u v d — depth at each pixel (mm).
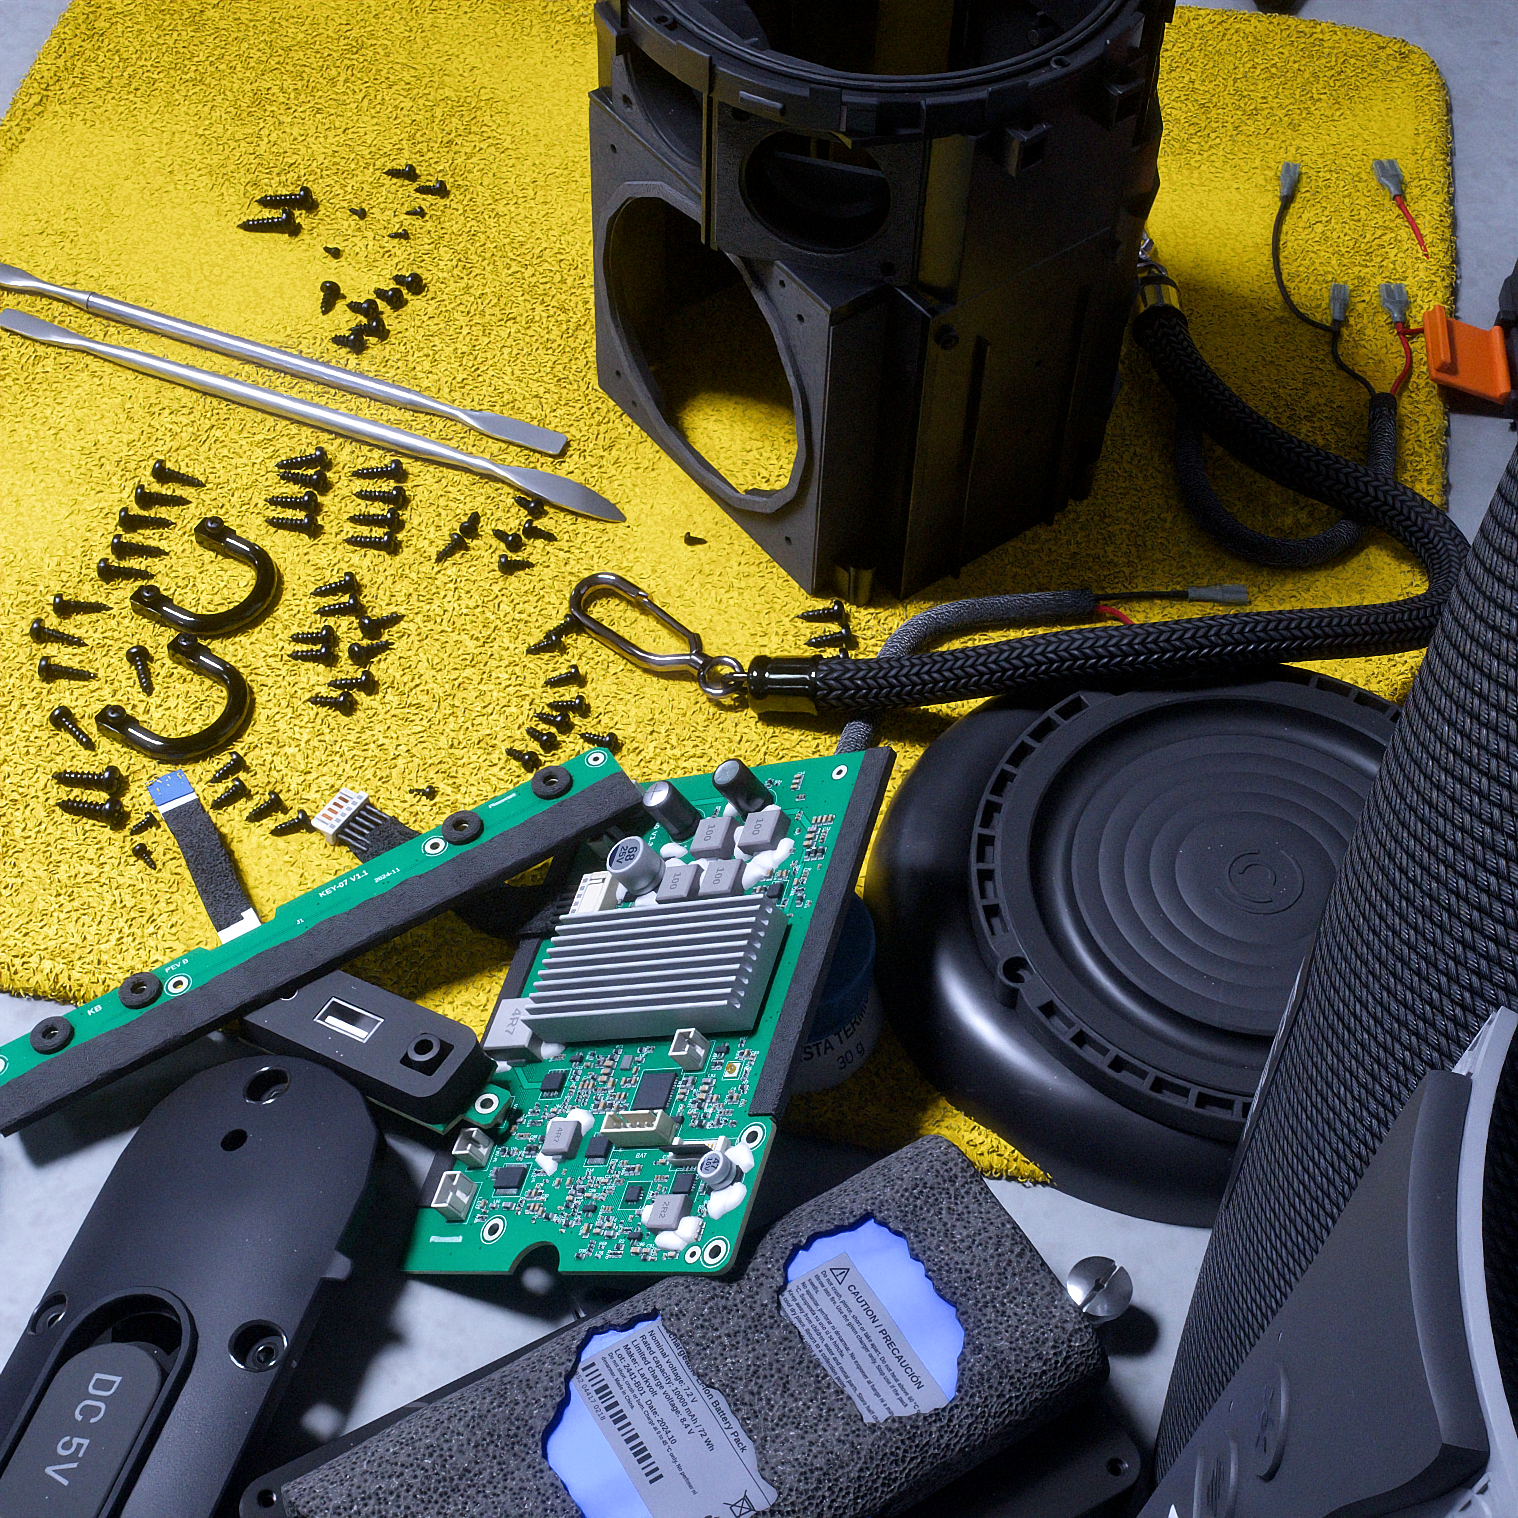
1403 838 308
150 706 595
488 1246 500
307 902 545
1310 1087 349
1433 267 702
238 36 753
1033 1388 456
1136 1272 518
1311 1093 348
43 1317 501
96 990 546
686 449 640
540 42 756
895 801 573
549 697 601
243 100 735
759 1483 442
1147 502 645
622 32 533
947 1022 532
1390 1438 262
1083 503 646
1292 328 689
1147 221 714
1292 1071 361
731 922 501
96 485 639
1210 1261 423
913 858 555
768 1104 479
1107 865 544
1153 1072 512
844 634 610
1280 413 668
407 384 665
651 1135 487
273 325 677
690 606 621
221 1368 474
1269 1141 374
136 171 713
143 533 630
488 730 594
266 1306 482
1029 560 632
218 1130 512
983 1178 530
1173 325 665
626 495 642
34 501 635
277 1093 524
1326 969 344
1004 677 573
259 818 576
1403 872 307
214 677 598
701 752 592
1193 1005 523
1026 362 586
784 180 558
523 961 547
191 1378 473
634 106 580
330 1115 510
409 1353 502
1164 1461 462
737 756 592
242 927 548
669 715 599
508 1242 497
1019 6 613
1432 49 773
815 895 509
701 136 579
